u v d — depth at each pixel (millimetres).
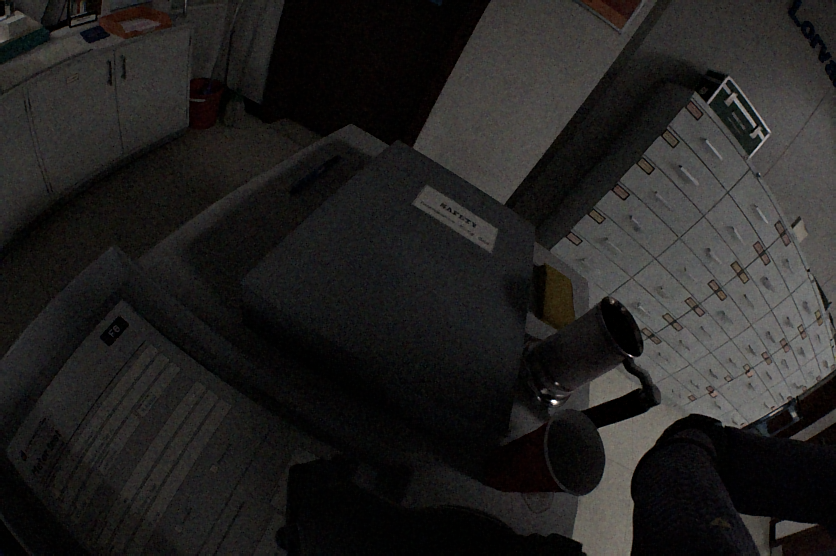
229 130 1713
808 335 974
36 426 133
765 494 122
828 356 904
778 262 944
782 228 860
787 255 897
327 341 248
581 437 262
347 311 270
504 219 470
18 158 583
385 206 375
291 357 299
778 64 677
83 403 174
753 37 693
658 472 150
